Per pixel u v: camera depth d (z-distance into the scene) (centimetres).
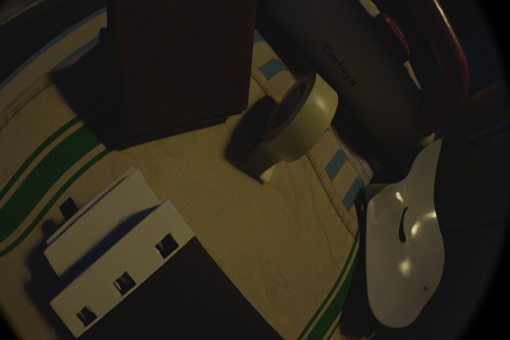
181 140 16.2
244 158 17.4
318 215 18.9
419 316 21.0
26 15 14.1
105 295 5.2
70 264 6.4
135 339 5.2
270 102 19.4
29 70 12.7
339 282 18.4
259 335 6.4
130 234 5.8
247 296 15.4
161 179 15.1
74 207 8.9
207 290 6.2
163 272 5.9
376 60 19.5
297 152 15.0
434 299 21.0
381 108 21.7
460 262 21.1
